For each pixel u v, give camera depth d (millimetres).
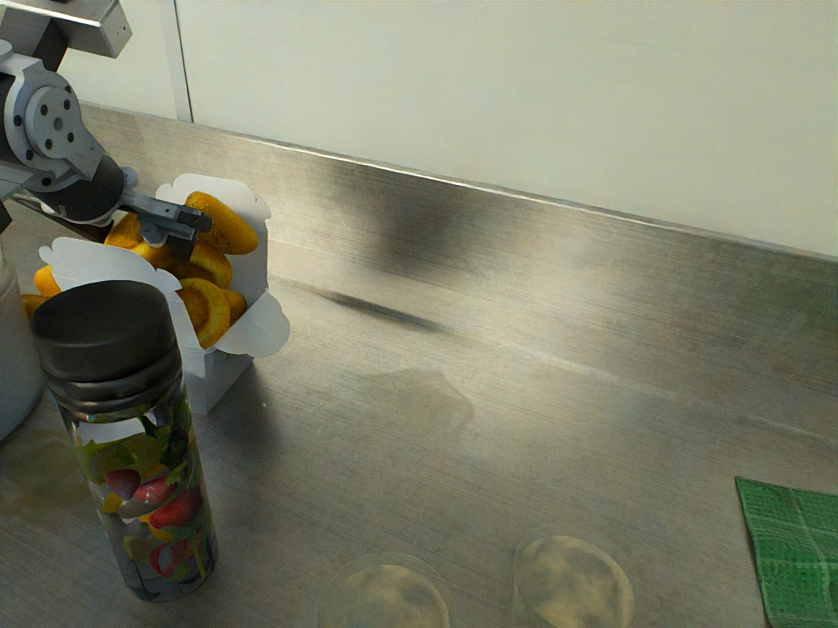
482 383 626
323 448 533
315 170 767
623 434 571
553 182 661
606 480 520
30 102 313
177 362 321
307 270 792
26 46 329
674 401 615
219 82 791
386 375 628
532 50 602
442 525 470
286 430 550
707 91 554
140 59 830
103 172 393
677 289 638
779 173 561
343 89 717
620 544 464
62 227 889
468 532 465
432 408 588
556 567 443
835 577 439
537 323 711
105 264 450
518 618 408
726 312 627
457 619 405
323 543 450
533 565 444
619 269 655
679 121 576
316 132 764
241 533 453
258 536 452
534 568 441
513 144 659
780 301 598
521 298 728
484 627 401
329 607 407
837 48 498
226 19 739
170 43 790
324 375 623
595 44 575
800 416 590
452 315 715
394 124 710
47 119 323
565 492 505
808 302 587
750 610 422
